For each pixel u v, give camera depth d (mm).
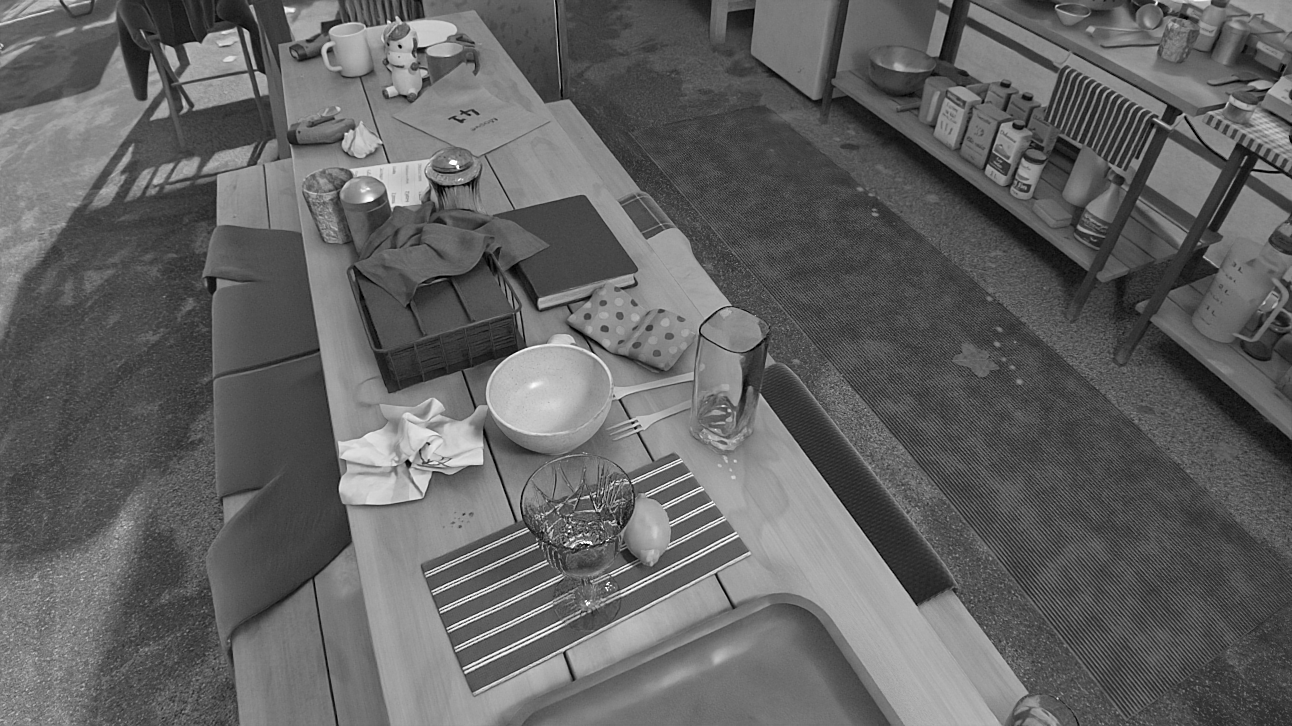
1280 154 1422
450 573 727
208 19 2556
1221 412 1903
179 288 2269
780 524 774
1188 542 1613
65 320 2160
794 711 632
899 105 2750
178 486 1723
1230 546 1602
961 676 655
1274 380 1715
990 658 965
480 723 627
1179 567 1569
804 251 2413
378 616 697
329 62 1642
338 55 1544
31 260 2389
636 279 1066
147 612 1485
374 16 2783
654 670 649
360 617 1008
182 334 2113
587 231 1110
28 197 2693
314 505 1134
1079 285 2296
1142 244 2125
